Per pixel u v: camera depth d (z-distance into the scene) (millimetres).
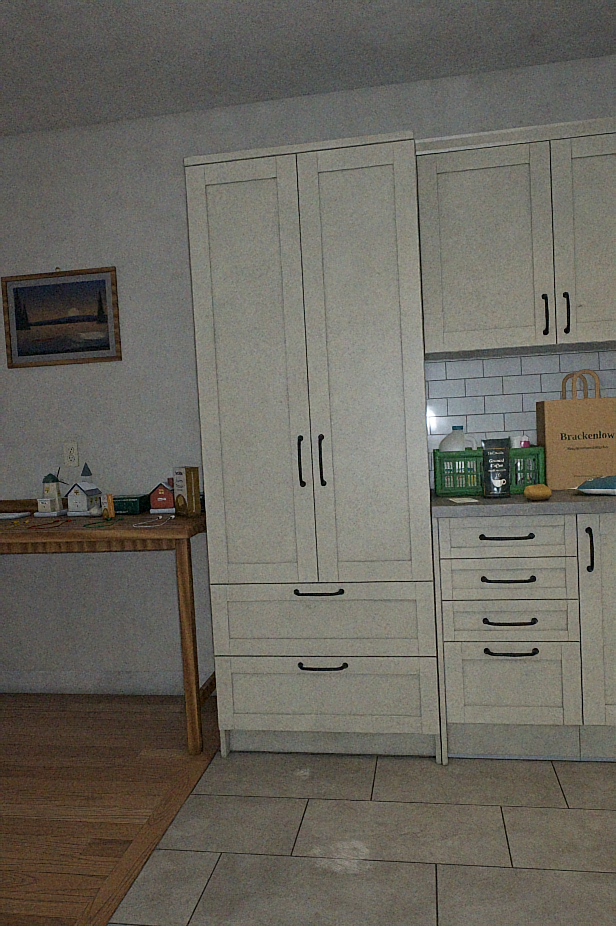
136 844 2040
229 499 2483
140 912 1747
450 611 2377
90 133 3111
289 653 2472
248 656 2500
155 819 2168
